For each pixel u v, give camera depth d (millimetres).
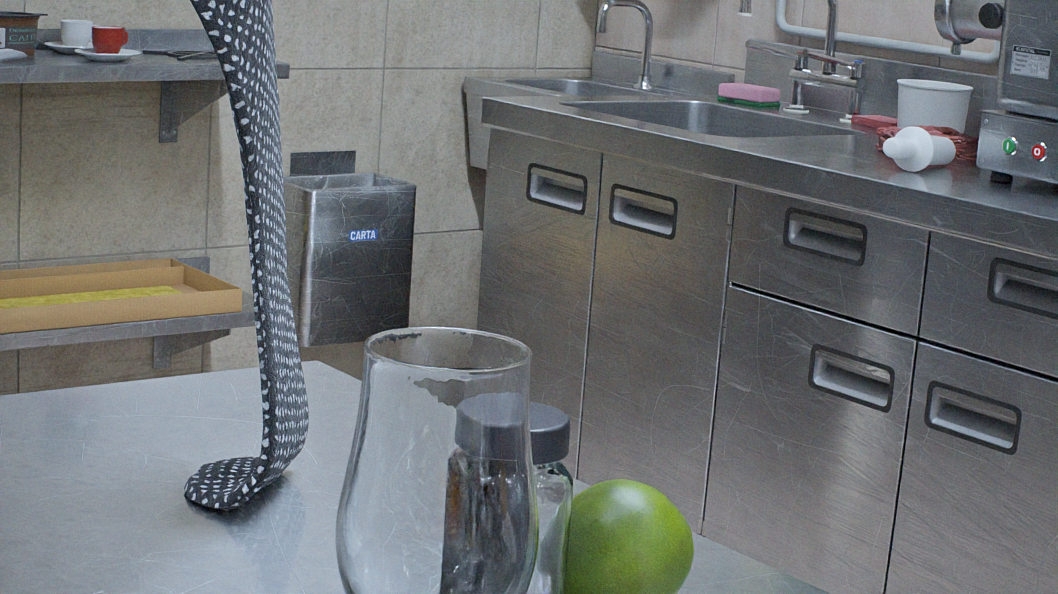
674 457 2943
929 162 2625
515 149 3224
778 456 2750
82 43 3181
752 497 2802
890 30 3372
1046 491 2344
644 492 839
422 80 3798
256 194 967
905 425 2541
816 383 2677
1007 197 2450
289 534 945
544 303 3191
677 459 2938
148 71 3066
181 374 3580
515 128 3187
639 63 3923
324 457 1083
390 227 3618
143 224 3455
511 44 3926
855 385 2630
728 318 2817
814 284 2663
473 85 3813
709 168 2796
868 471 2602
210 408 1167
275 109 1012
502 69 3928
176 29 3395
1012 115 2561
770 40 3630
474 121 3845
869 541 2609
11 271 3275
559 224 3139
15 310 2984
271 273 986
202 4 918
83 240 3380
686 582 917
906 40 3343
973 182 2580
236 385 1227
